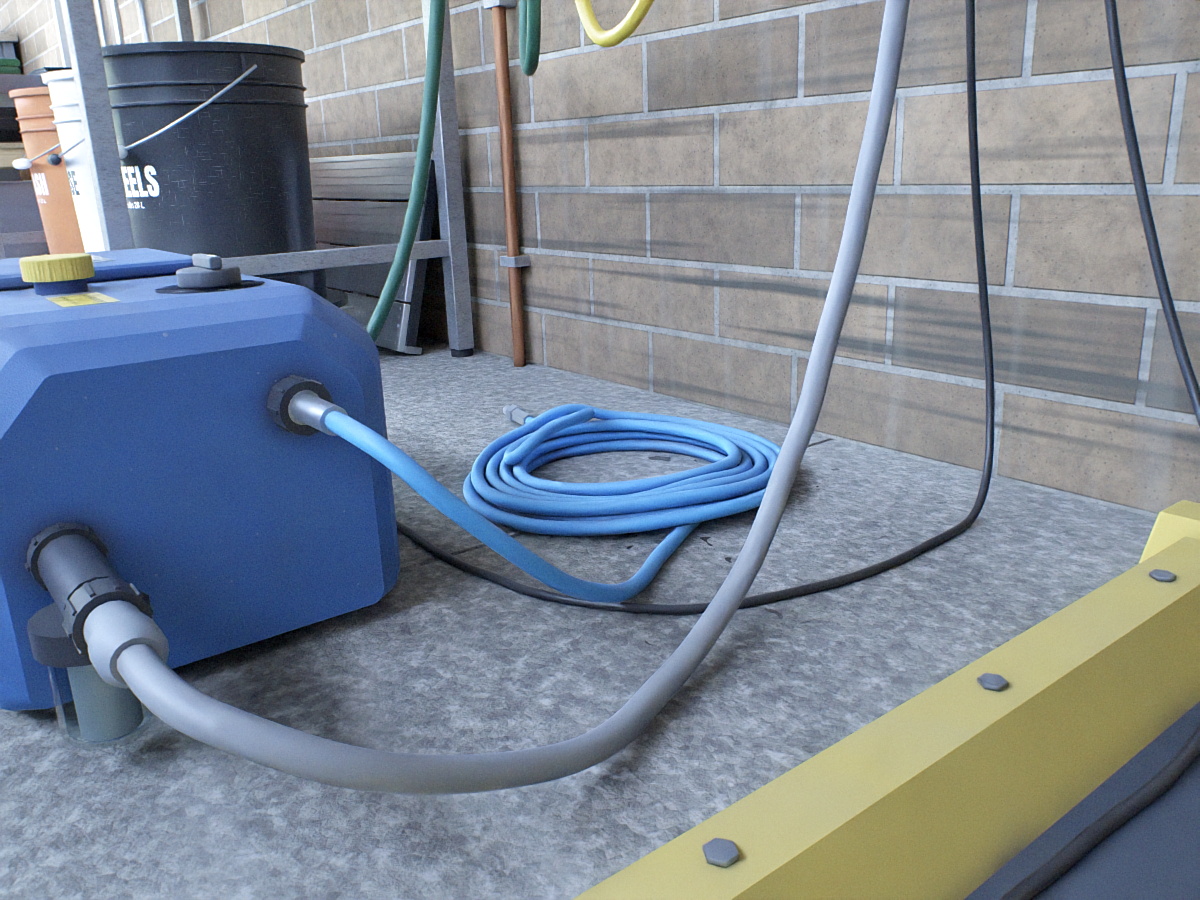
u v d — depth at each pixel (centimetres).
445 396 128.6
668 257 117.9
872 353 97.0
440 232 150.5
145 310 54.7
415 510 86.2
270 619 60.3
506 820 45.0
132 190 139.2
